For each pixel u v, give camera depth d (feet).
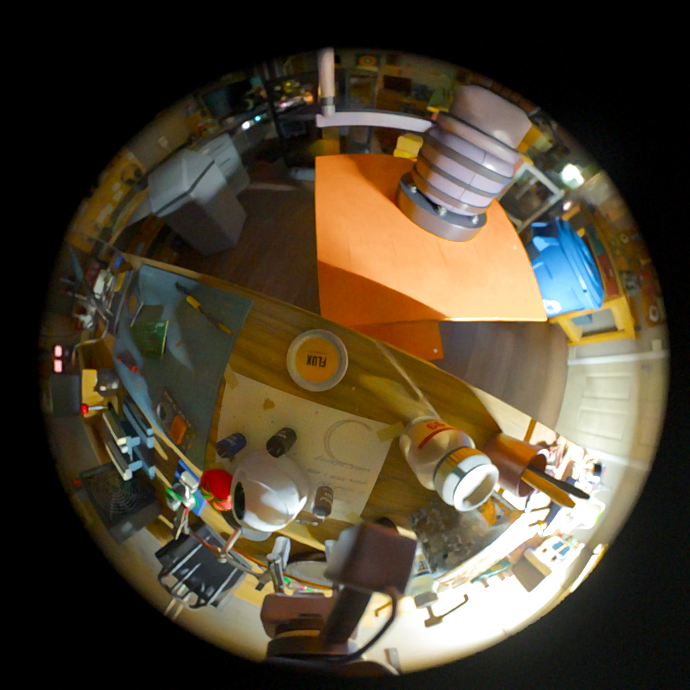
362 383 0.619
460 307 0.889
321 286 0.875
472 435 0.618
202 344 0.600
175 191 1.145
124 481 0.388
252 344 0.616
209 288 0.613
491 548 0.253
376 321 0.872
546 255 1.588
